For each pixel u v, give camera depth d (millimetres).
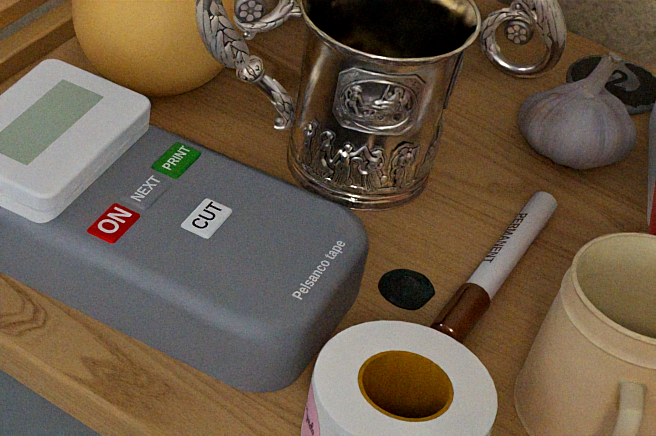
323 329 722
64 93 787
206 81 864
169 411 695
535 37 959
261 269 715
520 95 908
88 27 844
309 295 704
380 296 763
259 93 893
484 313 758
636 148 874
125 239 725
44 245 731
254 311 692
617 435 630
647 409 652
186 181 762
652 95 907
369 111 772
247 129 865
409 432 638
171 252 720
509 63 919
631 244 690
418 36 826
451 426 642
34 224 733
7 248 747
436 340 682
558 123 827
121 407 695
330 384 657
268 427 691
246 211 747
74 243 724
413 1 818
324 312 711
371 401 651
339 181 804
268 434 687
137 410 694
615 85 911
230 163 776
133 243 723
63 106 778
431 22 816
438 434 638
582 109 827
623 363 644
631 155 868
